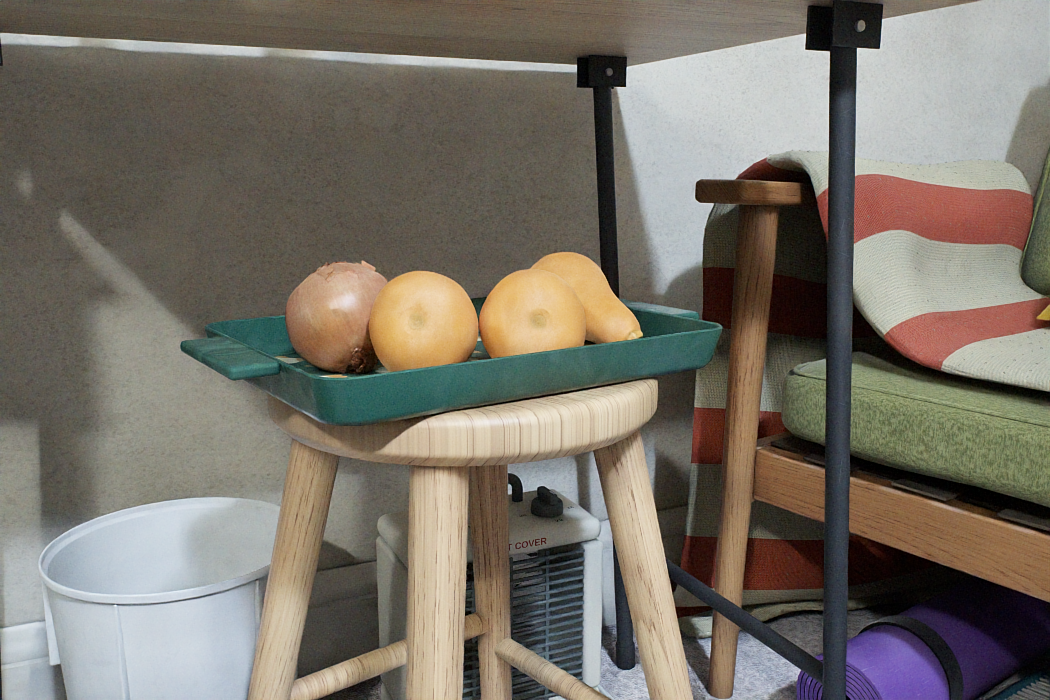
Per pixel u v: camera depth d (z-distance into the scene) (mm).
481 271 1064
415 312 542
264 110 933
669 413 1212
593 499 1185
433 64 998
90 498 928
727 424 997
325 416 486
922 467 832
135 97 882
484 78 1025
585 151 1094
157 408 940
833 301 691
